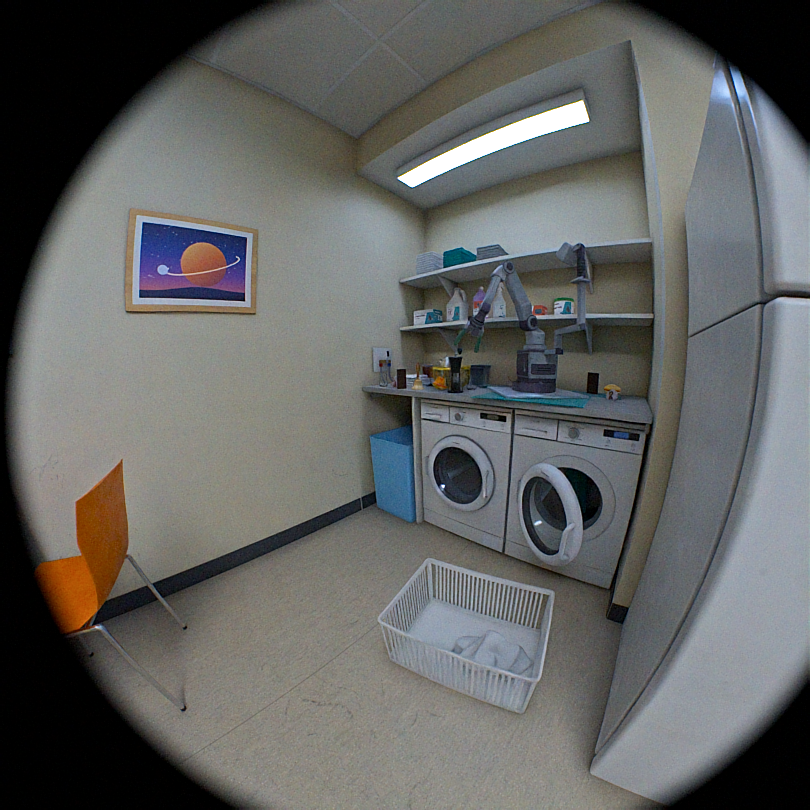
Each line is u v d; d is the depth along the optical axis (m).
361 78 0.972
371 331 1.862
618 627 0.918
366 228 1.680
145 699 0.461
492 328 1.928
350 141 1.417
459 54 0.860
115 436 0.762
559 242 1.540
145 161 0.640
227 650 0.749
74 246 0.530
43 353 0.511
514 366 1.876
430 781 0.449
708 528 0.351
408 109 1.168
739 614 0.248
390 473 1.826
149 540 0.869
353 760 0.486
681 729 0.287
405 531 1.708
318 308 1.513
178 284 0.888
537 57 0.732
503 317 1.678
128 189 0.628
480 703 0.682
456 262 1.712
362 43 0.765
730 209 0.293
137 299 0.764
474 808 0.381
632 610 0.802
